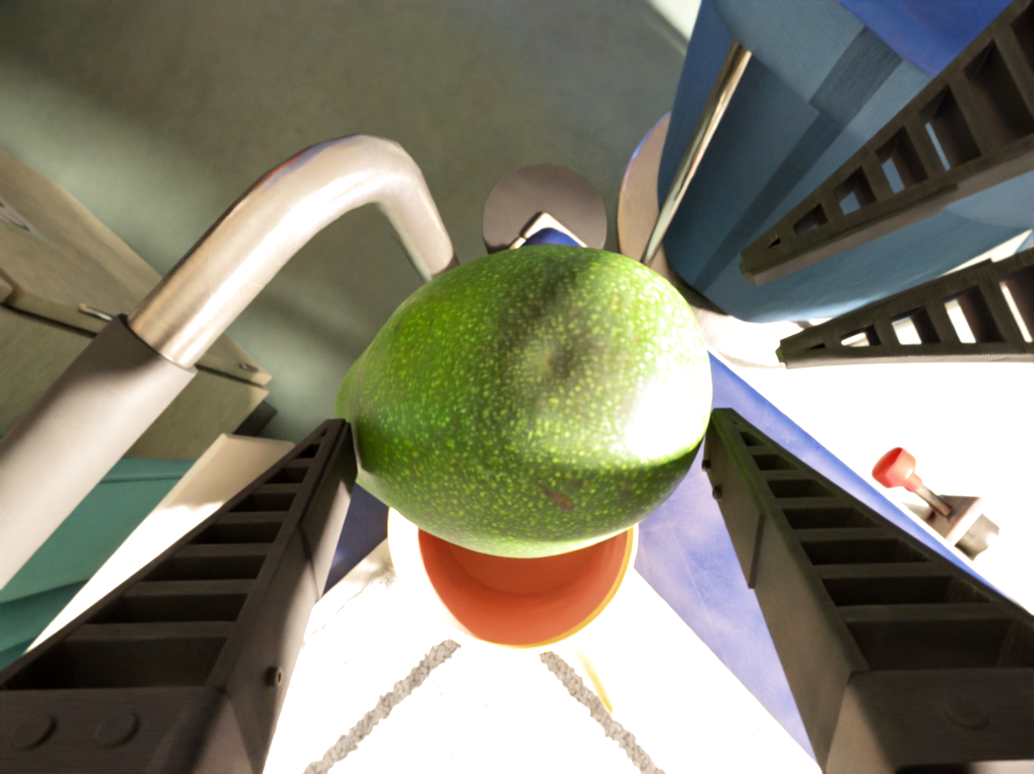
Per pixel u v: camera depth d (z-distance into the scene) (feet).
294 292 3.970
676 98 2.542
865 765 0.280
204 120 4.108
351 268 3.972
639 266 0.447
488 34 4.095
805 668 0.339
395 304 3.938
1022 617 0.314
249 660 0.320
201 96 4.125
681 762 1.124
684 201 2.573
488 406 0.403
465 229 3.970
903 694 0.281
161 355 0.771
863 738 0.281
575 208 1.545
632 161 3.451
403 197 0.958
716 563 1.169
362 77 4.097
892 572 0.344
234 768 0.301
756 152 1.923
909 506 1.740
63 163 4.114
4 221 2.309
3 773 0.264
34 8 4.233
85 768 0.264
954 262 2.150
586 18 4.081
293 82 4.111
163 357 0.770
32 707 0.288
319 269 3.979
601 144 3.993
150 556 1.171
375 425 0.466
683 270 3.056
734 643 1.154
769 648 1.151
